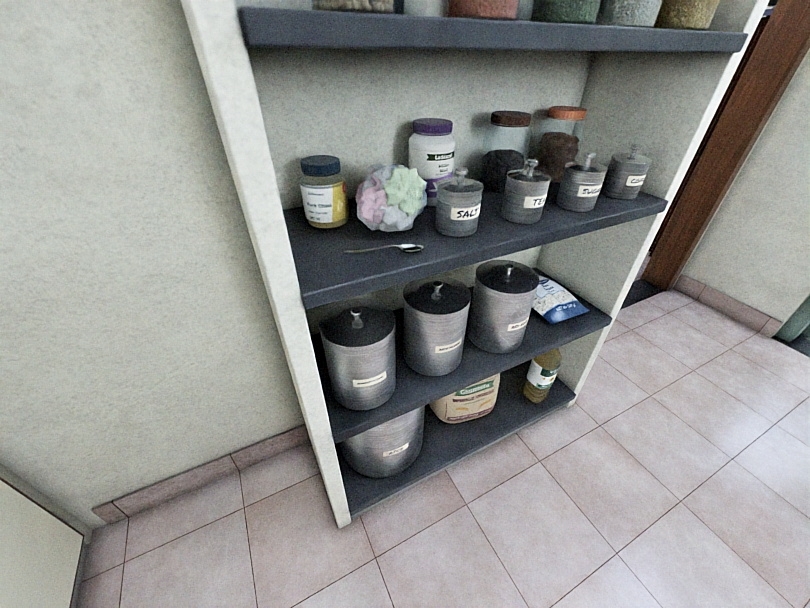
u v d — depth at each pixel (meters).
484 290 0.850
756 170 1.605
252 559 0.955
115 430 0.864
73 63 0.506
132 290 0.708
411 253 0.613
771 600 0.906
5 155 0.525
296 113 0.672
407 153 0.822
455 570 0.944
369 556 0.966
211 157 0.647
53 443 0.808
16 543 0.730
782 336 1.715
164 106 0.578
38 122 0.522
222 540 0.989
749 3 0.640
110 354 0.757
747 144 1.542
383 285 0.570
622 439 1.266
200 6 0.309
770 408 1.387
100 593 0.891
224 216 0.712
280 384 1.035
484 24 0.419
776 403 1.408
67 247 0.620
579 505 1.083
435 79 0.759
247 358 0.930
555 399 1.279
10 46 0.472
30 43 0.478
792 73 1.392
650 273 2.075
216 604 0.878
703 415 1.355
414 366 0.874
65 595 0.814
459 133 0.857
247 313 0.857
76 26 0.489
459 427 1.179
